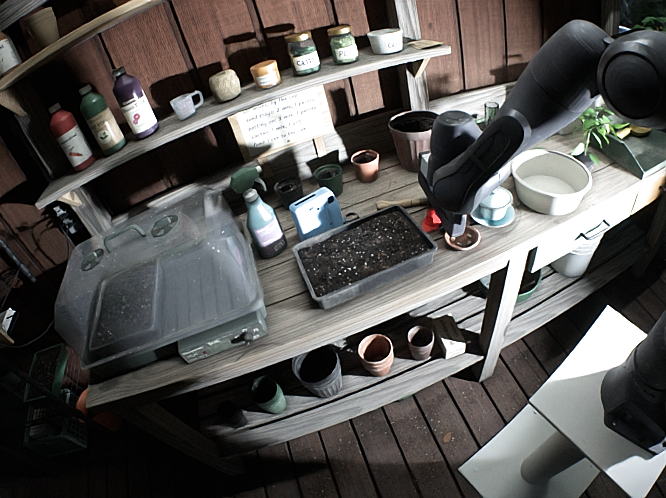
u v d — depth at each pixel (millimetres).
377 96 1131
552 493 938
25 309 1186
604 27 1084
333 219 935
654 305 1323
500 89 1181
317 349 1252
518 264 890
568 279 1353
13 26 618
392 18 917
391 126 1079
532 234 797
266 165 1122
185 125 797
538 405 583
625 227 1468
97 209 993
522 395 1280
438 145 669
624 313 1366
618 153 890
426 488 1119
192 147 1056
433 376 1227
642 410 430
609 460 449
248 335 736
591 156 839
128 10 578
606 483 883
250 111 984
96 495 1265
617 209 887
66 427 1279
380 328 1437
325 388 1163
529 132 440
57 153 823
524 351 1420
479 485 1060
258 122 1013
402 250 804
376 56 875
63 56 735
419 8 960
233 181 795
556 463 772
